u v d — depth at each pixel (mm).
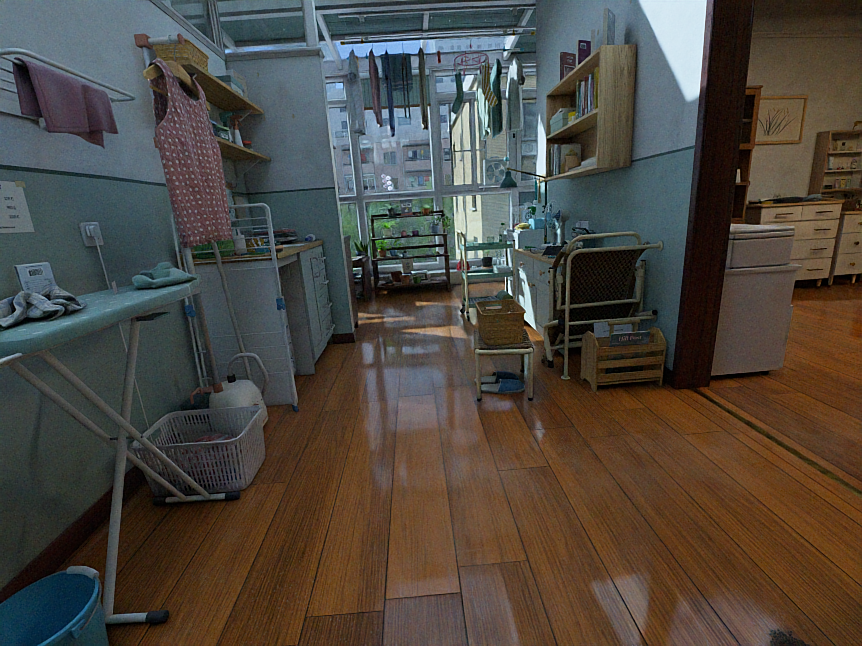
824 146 3847
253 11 3545
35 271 933
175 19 2054
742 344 2077
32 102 937
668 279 2070
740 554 1081
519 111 4186
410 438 1782
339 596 1049
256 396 1875
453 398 2136
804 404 1818
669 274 2058
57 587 920
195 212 1432
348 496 1433
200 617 1008
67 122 1013
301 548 1214
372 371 2583
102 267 1474
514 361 2589
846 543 1081
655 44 2003
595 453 1582
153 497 1486
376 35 4073
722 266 1888
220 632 967
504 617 965
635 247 2097
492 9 3736
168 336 1847
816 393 1907
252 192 2874
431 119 5118
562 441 1679
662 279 2121
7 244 1117
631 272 2241
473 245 3568
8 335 731
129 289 1232
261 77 2678
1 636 828
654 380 2179
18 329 776
